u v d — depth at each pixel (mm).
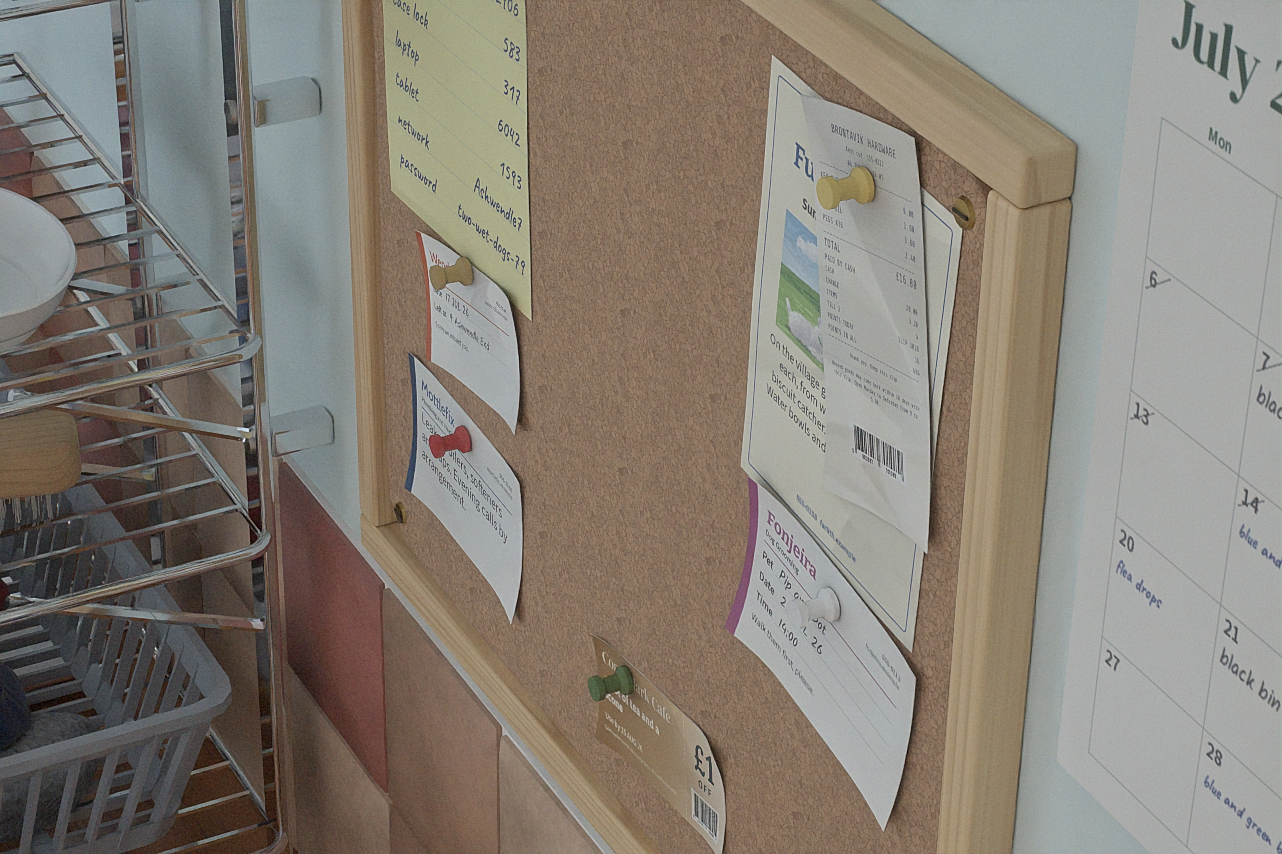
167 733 1240
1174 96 672
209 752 1431
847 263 800
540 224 970
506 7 953
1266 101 644
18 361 1592
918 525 796
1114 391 718
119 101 1252
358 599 1210
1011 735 797
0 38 1512
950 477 782
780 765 907
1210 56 658
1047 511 765
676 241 888
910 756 835
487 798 1135
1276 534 674
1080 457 746
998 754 798
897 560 815
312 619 1266
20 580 1432
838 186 776
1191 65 664
